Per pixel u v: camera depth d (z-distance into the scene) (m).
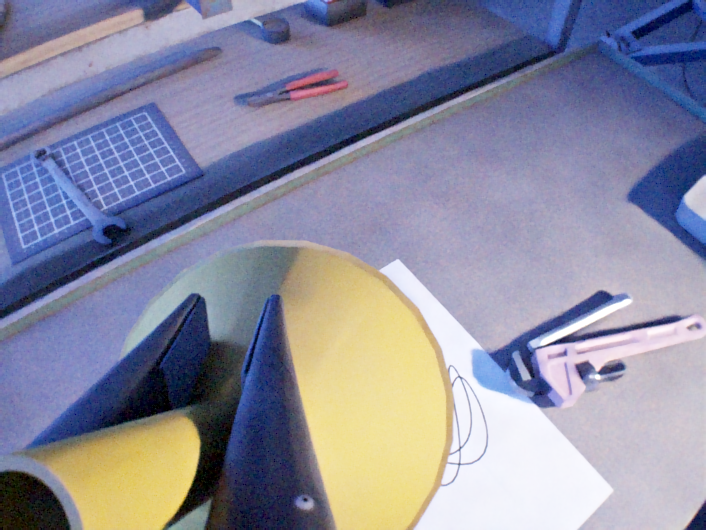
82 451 0.054
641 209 0.674
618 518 0.436
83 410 0.088
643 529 0.429
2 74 0.415
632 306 0.578
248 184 0.732
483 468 0.466
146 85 0.874
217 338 0.147
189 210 0.699
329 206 0.656
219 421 0.099
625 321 0.566
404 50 0.957
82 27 0.438
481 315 0.567
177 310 0.129
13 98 0.437
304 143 0.786
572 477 0.460
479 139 0.745
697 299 0.586
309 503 0.070
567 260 0.616
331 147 0.789
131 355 0.107
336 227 0.636
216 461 0.087
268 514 0.069
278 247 0.208
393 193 0.673
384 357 0.172
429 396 0.185
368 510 0.160
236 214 0.633
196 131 0.799
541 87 0.836
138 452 0.063
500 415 0.498
